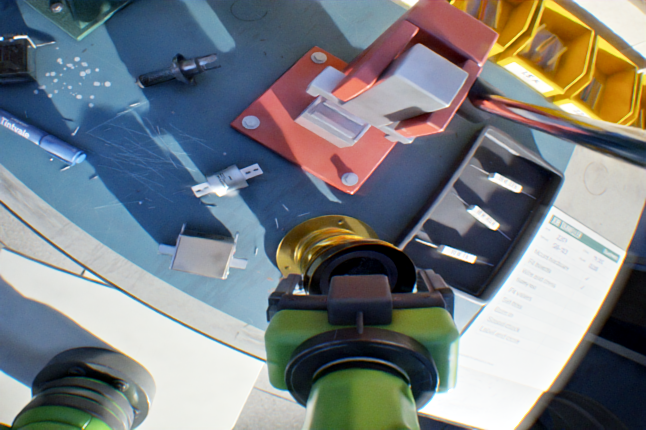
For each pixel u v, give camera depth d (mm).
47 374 279
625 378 884
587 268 312
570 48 424
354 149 330
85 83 332
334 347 107
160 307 256
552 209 341
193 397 324
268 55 371
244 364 360
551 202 321
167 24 371
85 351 325
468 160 330
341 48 386
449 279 291
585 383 875
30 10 356
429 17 187
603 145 72
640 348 896
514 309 285
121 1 367
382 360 101
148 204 294
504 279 279
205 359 357
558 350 262
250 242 292
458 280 291
